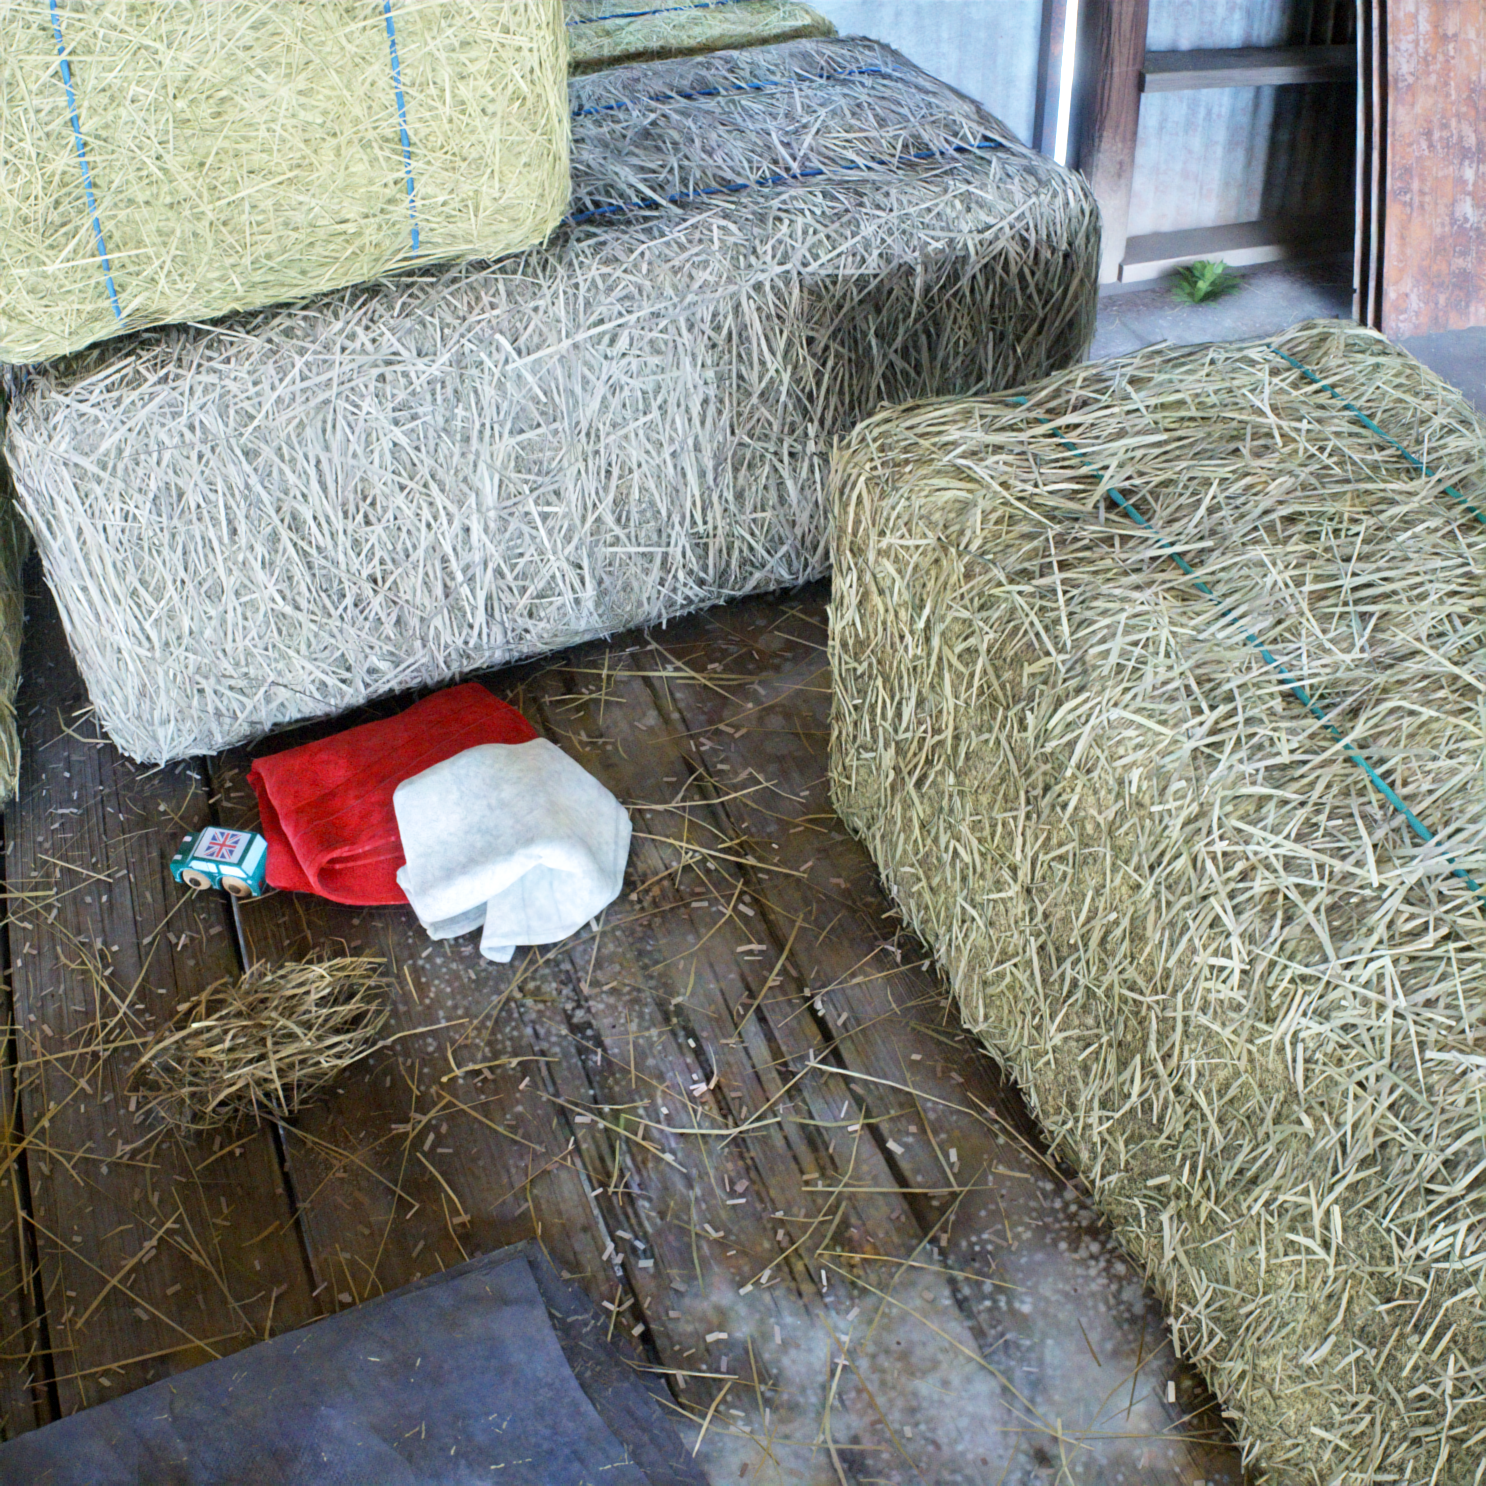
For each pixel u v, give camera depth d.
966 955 0.955
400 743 1.183
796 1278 0.893
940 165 1.182
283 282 1.000
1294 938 0.635
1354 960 0.619
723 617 1.333
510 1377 0.791
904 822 0.994
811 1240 0.911
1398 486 0.859
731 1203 0.930
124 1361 0.844
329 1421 0.754
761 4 1.510
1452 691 0.732
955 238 1.147
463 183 0.993
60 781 1.209
